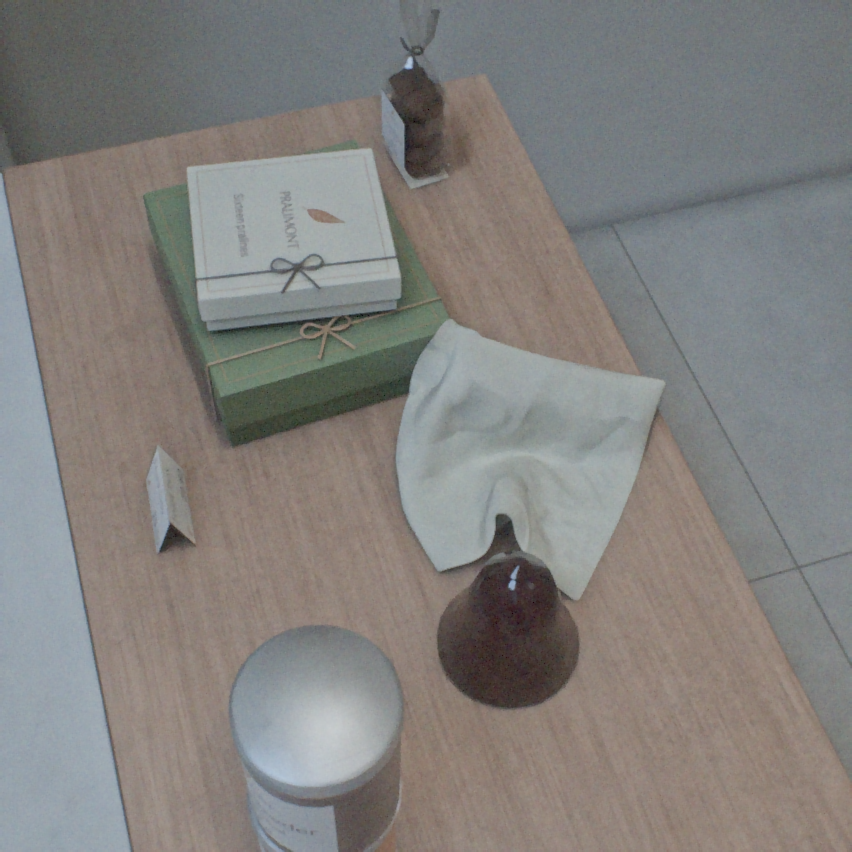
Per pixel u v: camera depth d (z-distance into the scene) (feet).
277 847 2.567
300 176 3.699
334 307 3.521
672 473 3.609
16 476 3.561
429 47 5.263
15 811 3.036
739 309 6.192
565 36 5.437
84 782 3.079
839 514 5.551
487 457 3.593
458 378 3.396
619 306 6.188
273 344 3.525
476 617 3.073
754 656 3.298
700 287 6.266
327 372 3.511
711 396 5.895
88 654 3.265
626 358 3.836
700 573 3.431
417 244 4.079
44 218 4.111
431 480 3.508
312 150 4.309
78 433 3.646
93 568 3.404
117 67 4.884
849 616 5.275
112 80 4.923
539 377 3.458
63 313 3.892
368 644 2.359
